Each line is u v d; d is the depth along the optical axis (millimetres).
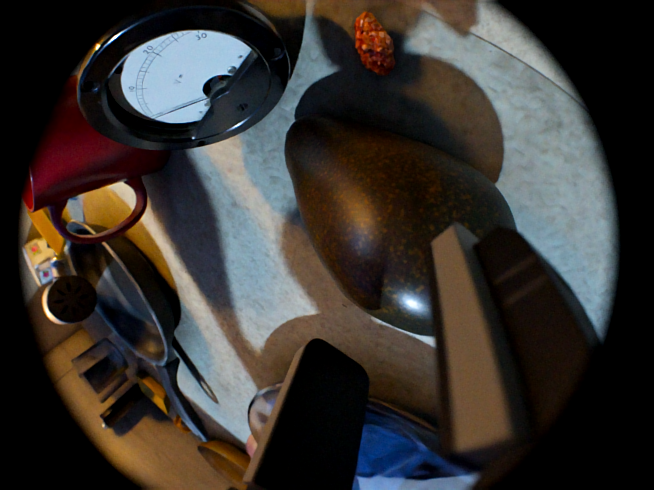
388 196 75
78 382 571
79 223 245
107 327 506
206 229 209
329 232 87
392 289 73
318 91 126
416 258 69
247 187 172
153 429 578
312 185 96
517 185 105
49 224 326
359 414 64
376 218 75
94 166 143
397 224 72
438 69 100
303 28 115
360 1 100
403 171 76
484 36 88
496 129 100
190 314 287
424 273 69
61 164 123
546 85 85
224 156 169
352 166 85
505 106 95
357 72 114
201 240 219
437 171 75
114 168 157
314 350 70
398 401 197
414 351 168
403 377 183
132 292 339
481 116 101
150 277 261
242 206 181
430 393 178
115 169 158
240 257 205
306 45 118
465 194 72
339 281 88
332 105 126
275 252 186
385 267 73
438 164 77
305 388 61
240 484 536
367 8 101
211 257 222
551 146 93
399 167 77
